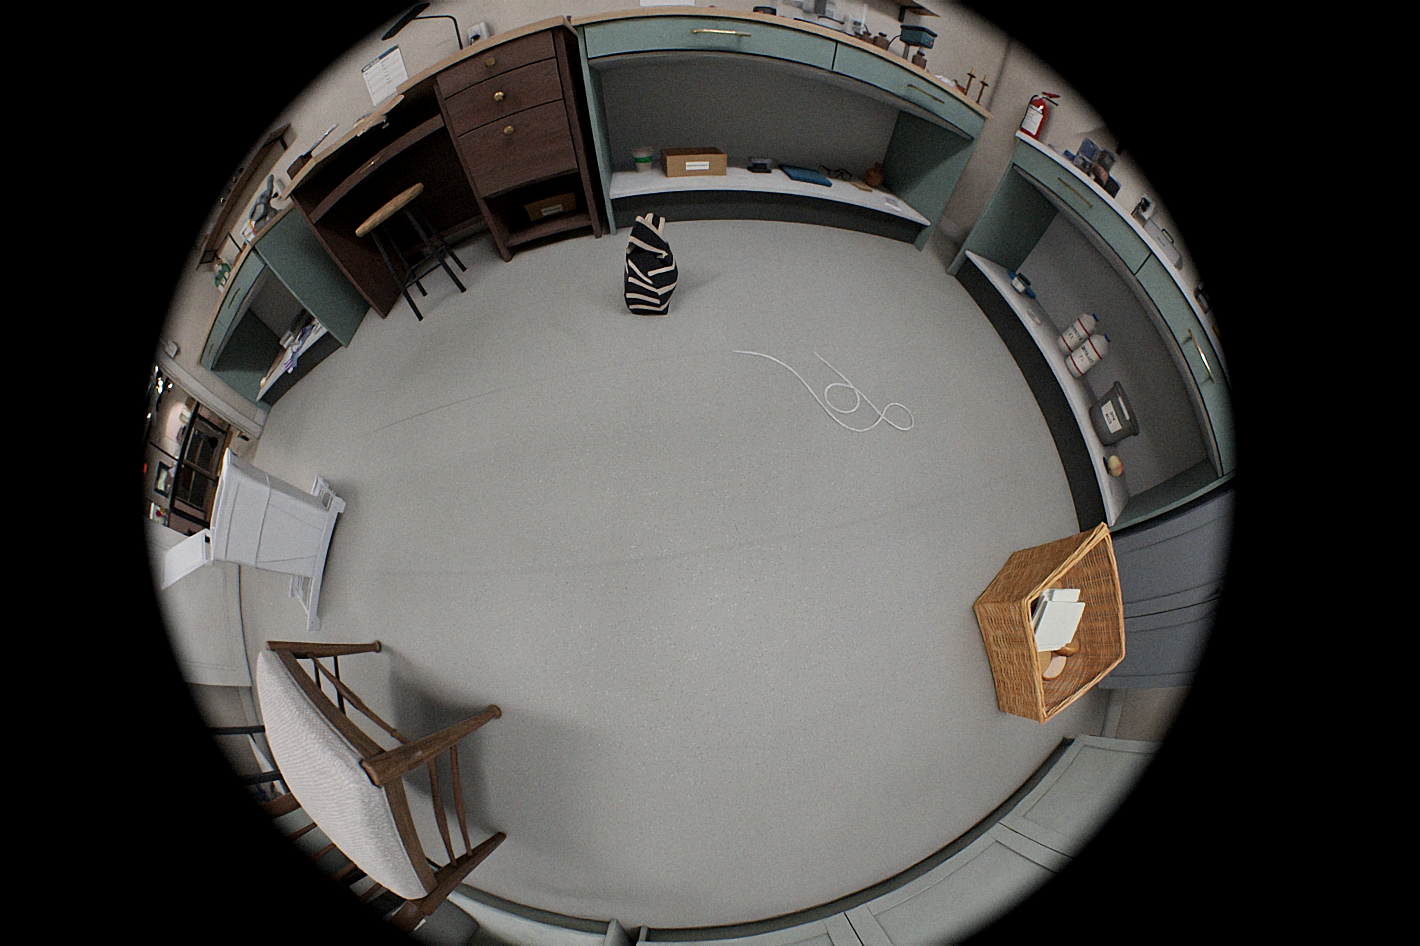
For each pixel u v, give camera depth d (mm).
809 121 760
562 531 582
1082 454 521
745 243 925
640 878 276
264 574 446
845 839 305
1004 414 691
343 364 824
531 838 307
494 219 748
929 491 605
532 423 666
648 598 540
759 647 507
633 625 523
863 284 863
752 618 526
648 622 525
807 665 490
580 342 749
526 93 324
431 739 244
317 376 829
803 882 247
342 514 579
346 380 780
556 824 339
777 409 674
